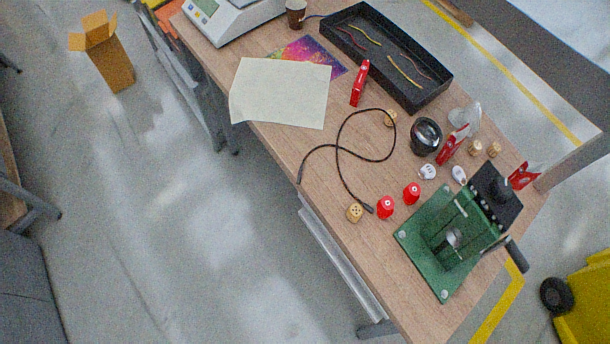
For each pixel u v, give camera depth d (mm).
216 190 1650
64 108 1922
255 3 753
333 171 676
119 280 1515
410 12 2131
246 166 1689
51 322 1331
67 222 1626
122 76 1839
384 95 742
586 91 469
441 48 1997
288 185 1649
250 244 1559
